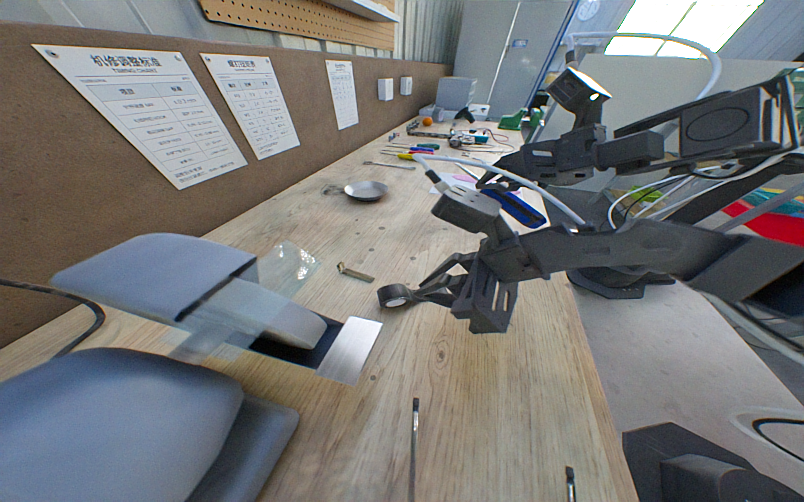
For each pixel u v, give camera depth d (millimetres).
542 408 230
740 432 350
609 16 3837
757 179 346
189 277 112
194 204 399
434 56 1931
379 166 747
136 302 100
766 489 253
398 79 1058
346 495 178
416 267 382
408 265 385
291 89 515
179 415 110
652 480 299
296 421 201
